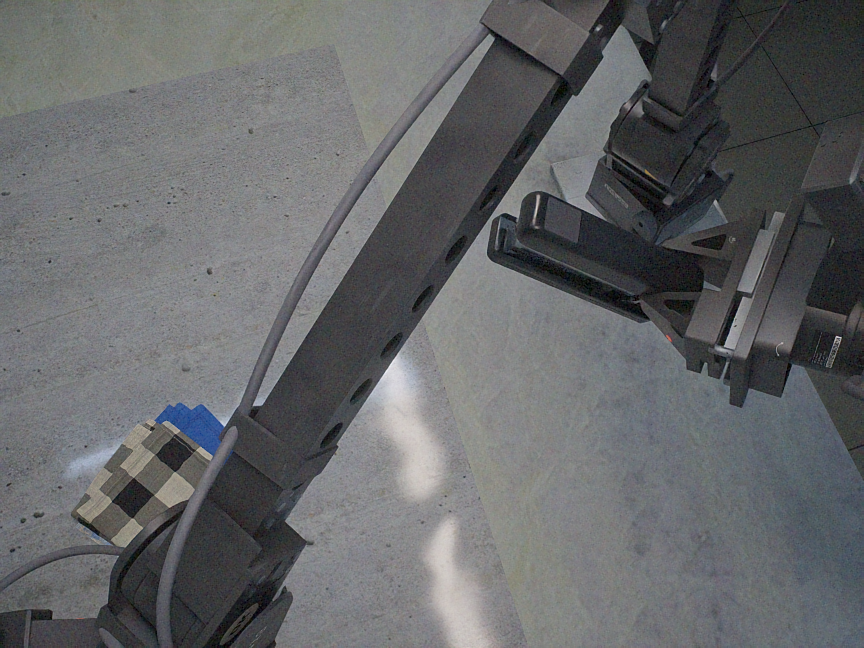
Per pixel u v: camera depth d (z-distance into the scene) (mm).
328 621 669
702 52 510
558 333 782
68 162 859
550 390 757
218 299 793
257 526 363
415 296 335
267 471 356
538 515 708
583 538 700
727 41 2113
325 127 881
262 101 895
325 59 921
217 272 805
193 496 339
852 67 2079
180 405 746
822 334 394
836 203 314
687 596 681
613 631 669
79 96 898
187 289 797
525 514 709
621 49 932
